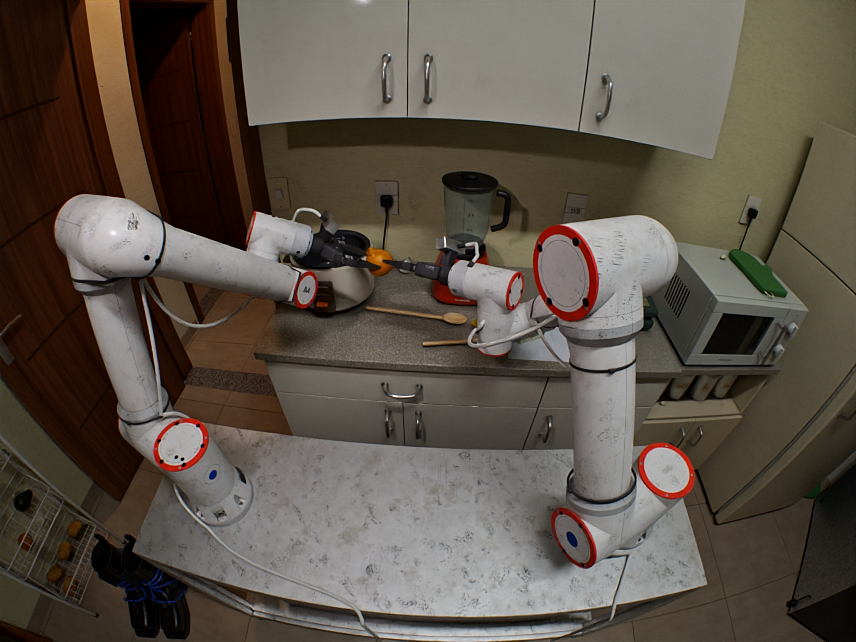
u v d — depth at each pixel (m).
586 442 0.488
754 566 1.138
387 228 1.326
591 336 0.434
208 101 2.219
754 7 0.687
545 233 0.452
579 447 0.503
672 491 0.527
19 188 0.789
